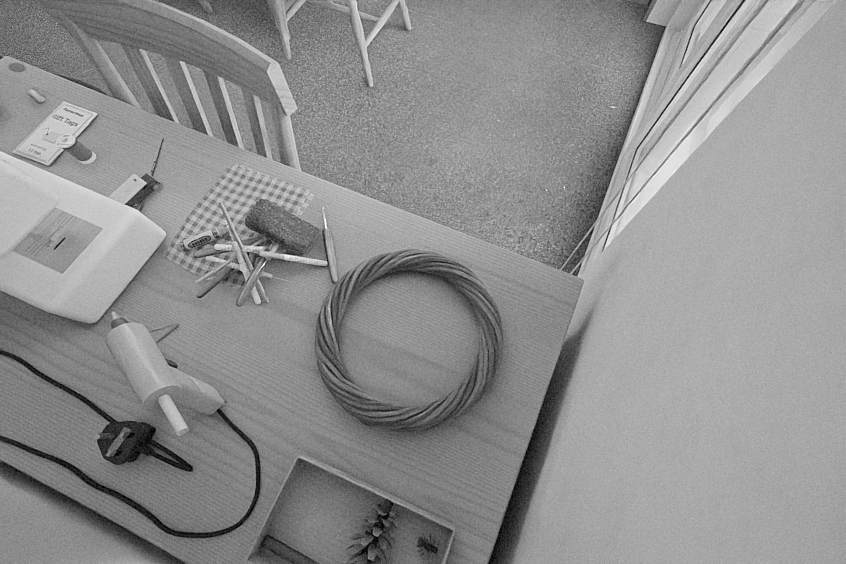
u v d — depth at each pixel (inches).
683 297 13.27
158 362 17.88
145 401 16.71
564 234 57.43
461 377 21.73
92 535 19.40
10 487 20.40
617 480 12.51
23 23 74.79
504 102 66.83
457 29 73.49
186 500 19.71
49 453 20.65
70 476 20.23
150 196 26.39
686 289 13.30
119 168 27.25
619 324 18.35
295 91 68.44
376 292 23.64
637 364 14.61
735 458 8.21
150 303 23.59
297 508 19.39
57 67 70.85
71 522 19.69
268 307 23.39
